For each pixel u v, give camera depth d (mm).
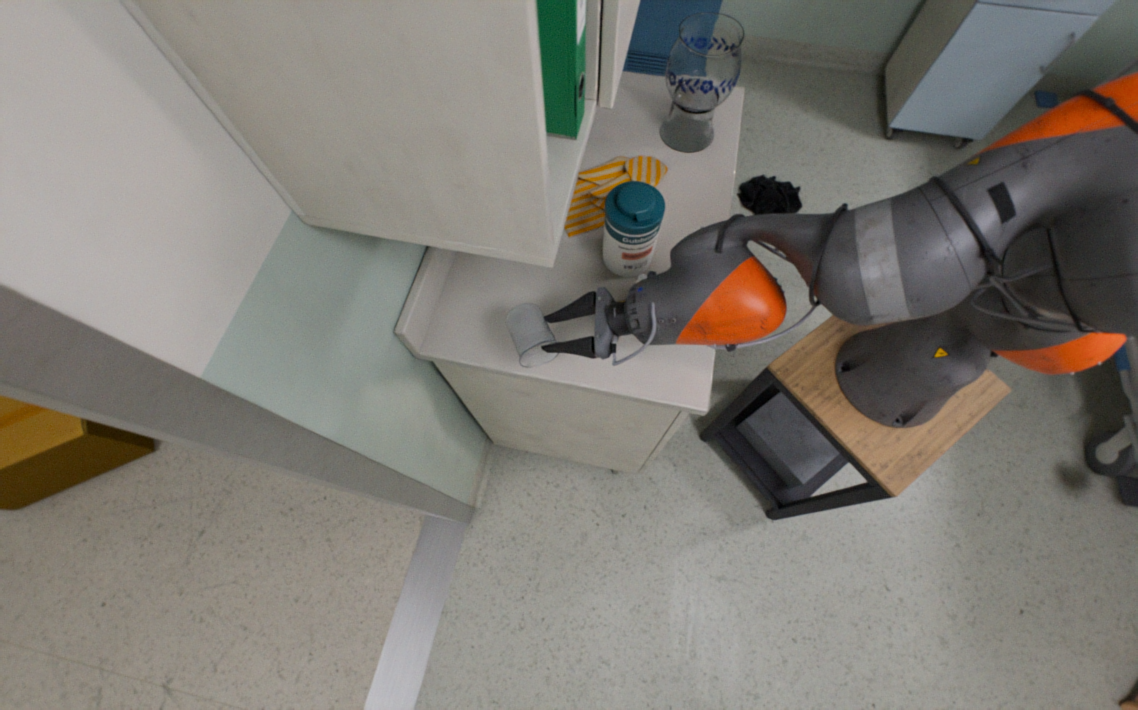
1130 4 2035
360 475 815
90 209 350
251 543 1640
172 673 1495
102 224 359
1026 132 428
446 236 528
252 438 546
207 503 1693
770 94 2444
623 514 1662
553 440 1400
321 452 687
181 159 409
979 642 1501
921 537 1621
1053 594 1550
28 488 1612
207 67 380
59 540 1651
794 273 2030
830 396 1076
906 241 464
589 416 1085
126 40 352
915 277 467
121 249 376
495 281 982
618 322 703
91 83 335
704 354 914
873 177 2226
